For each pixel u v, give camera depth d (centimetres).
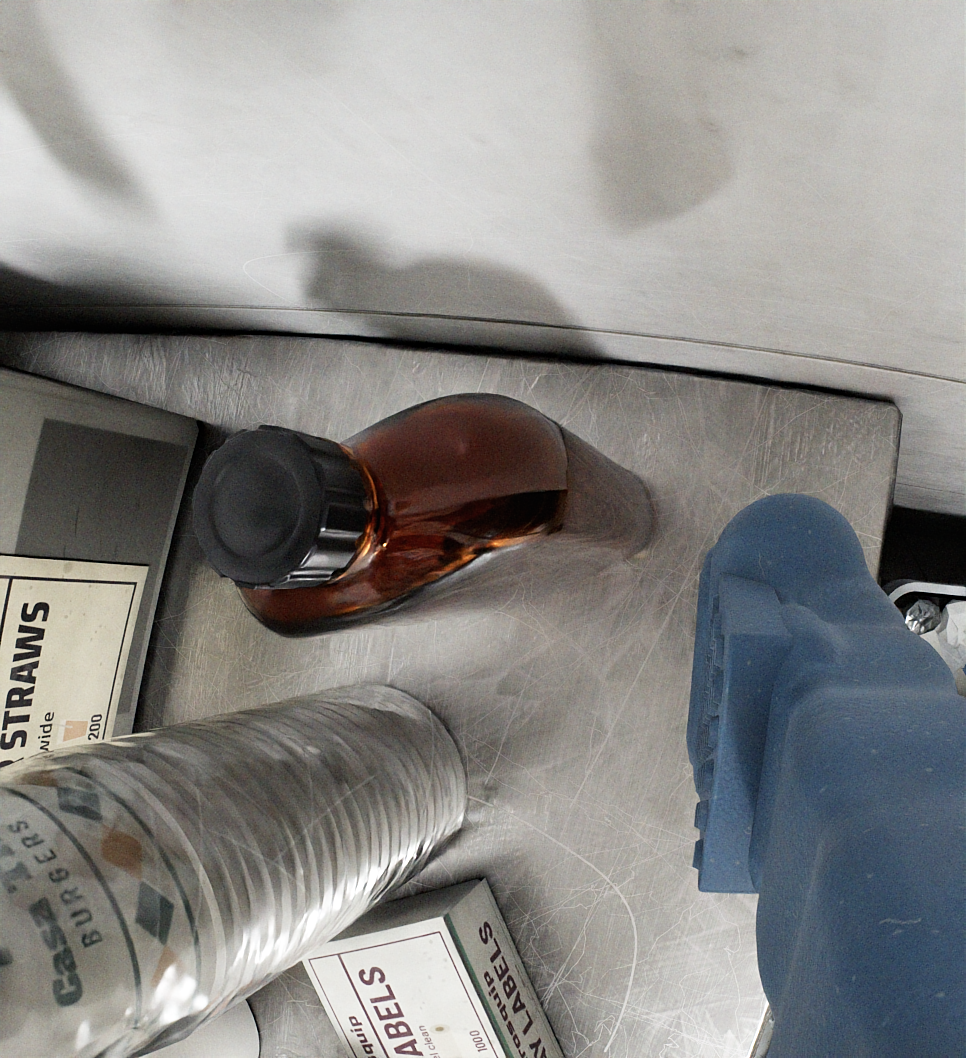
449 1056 31.4
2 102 15.7
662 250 21.6
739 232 19.1
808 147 14.0
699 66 12.1
